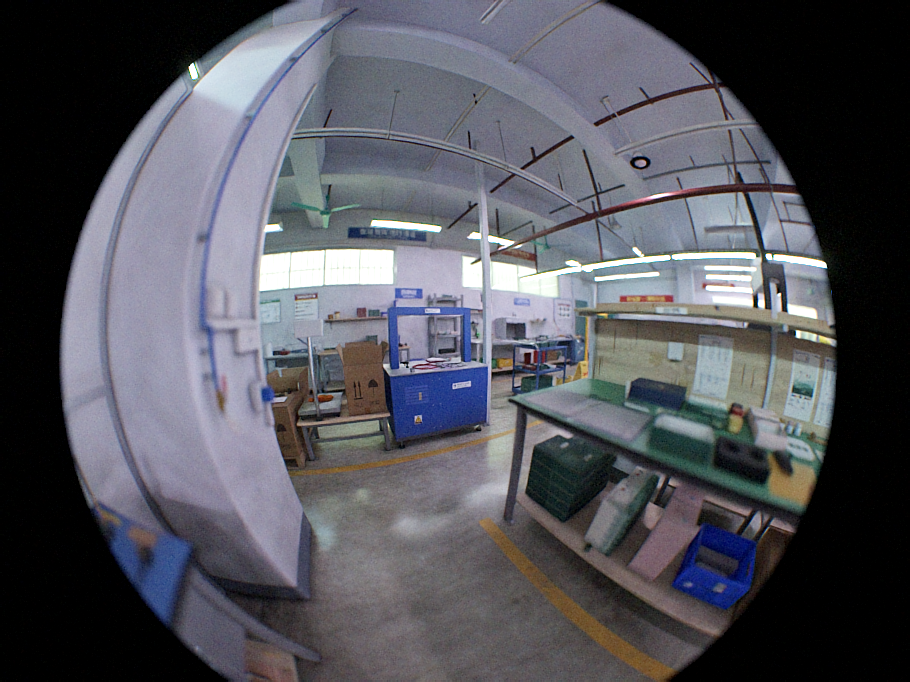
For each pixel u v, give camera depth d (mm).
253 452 587
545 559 771
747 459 147
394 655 288
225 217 370
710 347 554
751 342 321
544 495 990
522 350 4939
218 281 419
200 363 348
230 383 510
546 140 1786
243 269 581
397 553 875
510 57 606
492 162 1631
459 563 821
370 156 2152
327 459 1730
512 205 3209
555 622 393
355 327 4080
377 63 660
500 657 277
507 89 889
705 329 575
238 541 348
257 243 655
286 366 3328
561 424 739
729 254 1037
